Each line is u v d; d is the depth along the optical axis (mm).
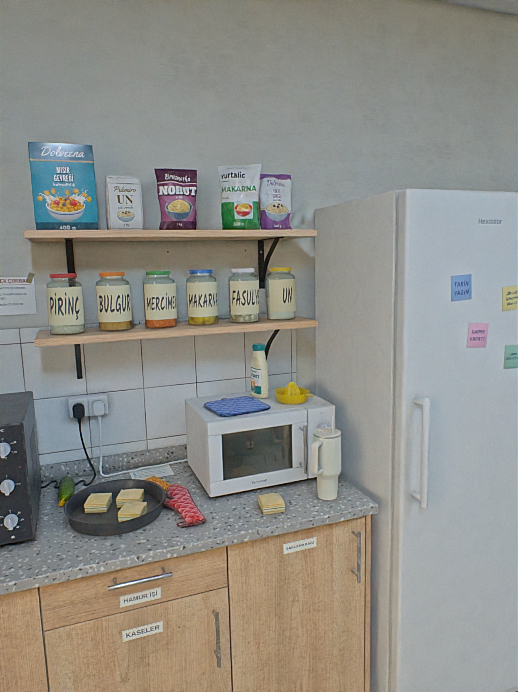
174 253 1883
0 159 1651
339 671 1677
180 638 1462
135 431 1915
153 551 1359
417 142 2171
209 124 1863
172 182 1716
